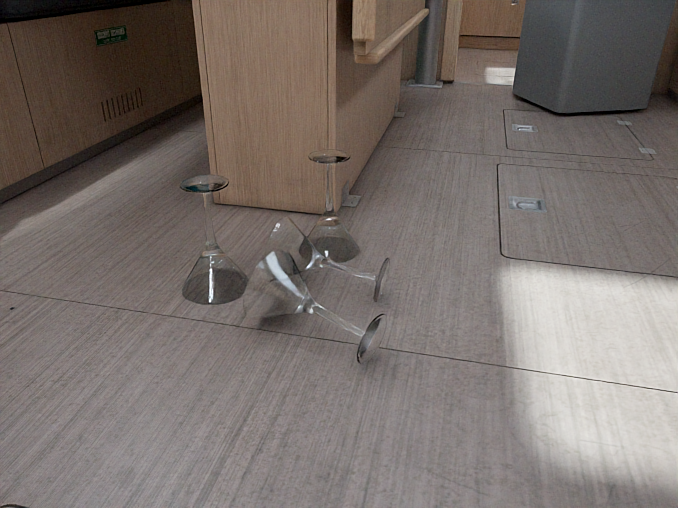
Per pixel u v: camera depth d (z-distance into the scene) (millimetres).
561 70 1882
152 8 1708
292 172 1160
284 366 754
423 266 1000
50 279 948
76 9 1369
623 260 1027
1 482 585
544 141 1684
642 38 1864
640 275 979
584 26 1800
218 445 632
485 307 885
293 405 689
